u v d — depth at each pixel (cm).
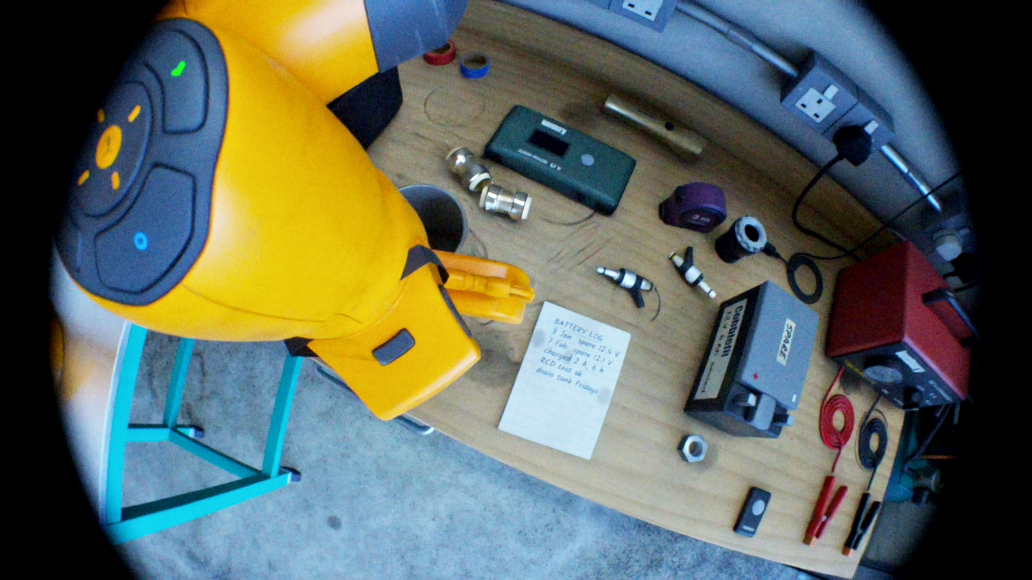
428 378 20.3
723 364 41.8
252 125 6.8
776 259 52.5
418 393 20.4
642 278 47.9
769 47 38.5
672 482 44.4
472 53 53.2
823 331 50.9
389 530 110.8
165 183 5.8
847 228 53.6
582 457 44.2
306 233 9.4
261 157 7.2
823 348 50.3
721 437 46.1
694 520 43.5
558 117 53.8
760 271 51.7
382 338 19.5
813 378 49.1
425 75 53.7
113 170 5.6
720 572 115.4
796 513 44.5
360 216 12.1
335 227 10.7
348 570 106.0
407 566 108.6
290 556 104.5
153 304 6.8
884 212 48.5
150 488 101.3
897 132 35.6
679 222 50.2
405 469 115.7
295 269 9.8
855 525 43.6
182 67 5.5
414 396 20.4
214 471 107.4
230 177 6.7
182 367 95.4
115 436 36.4
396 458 116.2
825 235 54.9
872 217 49.0
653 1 38.0
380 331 19.4
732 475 45.1
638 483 44.0
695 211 46.3
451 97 53.1
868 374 43.7
